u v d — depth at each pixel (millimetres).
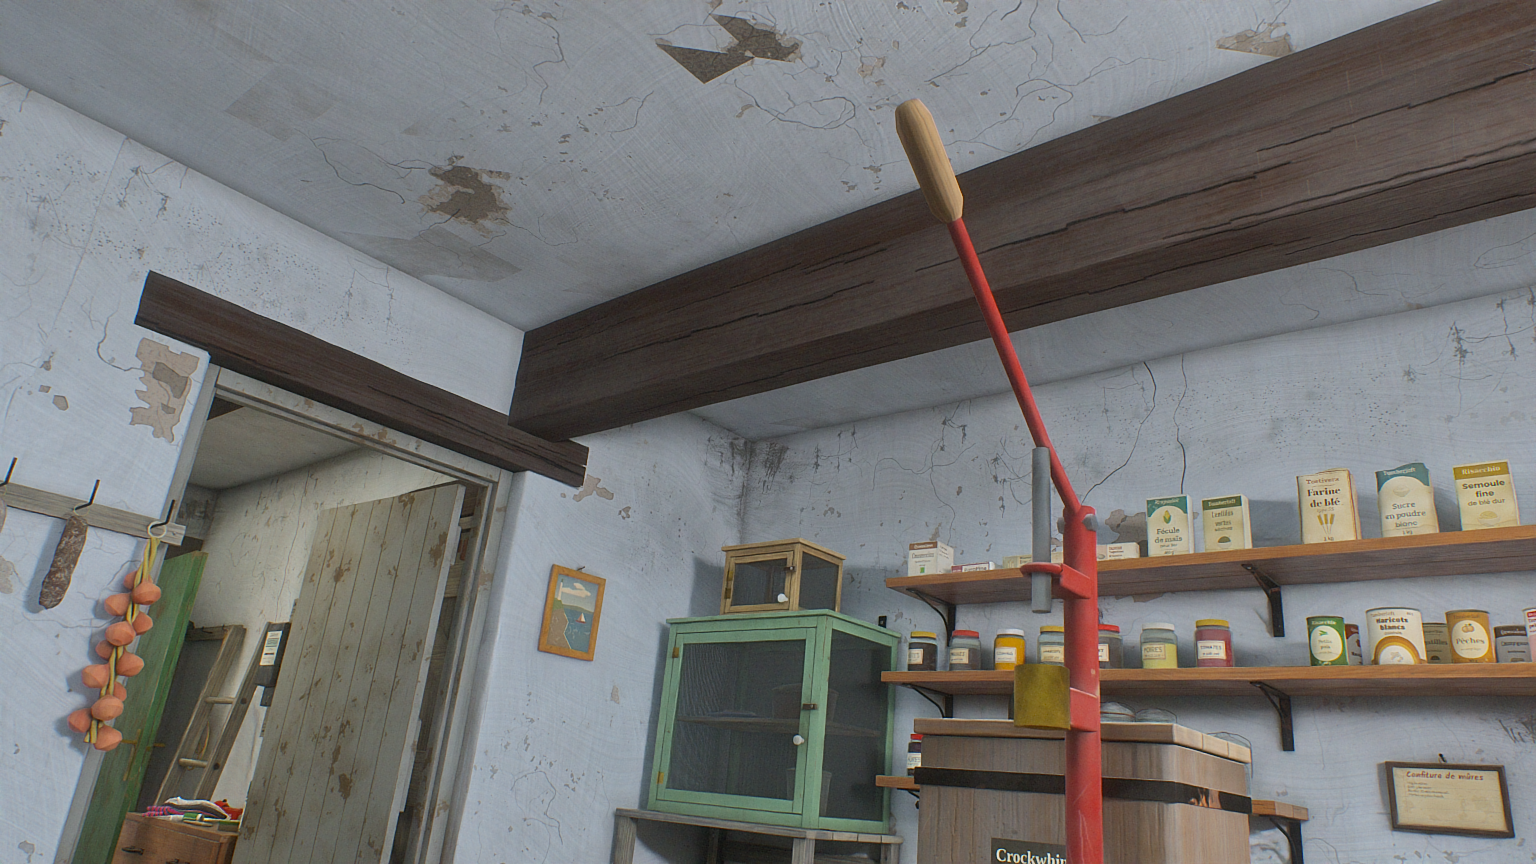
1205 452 2600
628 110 1962
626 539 3158
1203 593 2486
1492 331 2261
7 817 1848
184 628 4237
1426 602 2173
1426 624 2060
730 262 2446
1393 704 2150
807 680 2725
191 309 2252
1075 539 851
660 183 2182
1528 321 2219
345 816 2726
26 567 1935
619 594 3101
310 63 1903
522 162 2150
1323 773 2191
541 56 1840
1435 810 2029
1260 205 1608
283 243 2444
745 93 1886
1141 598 2585
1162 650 2278
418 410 2660
